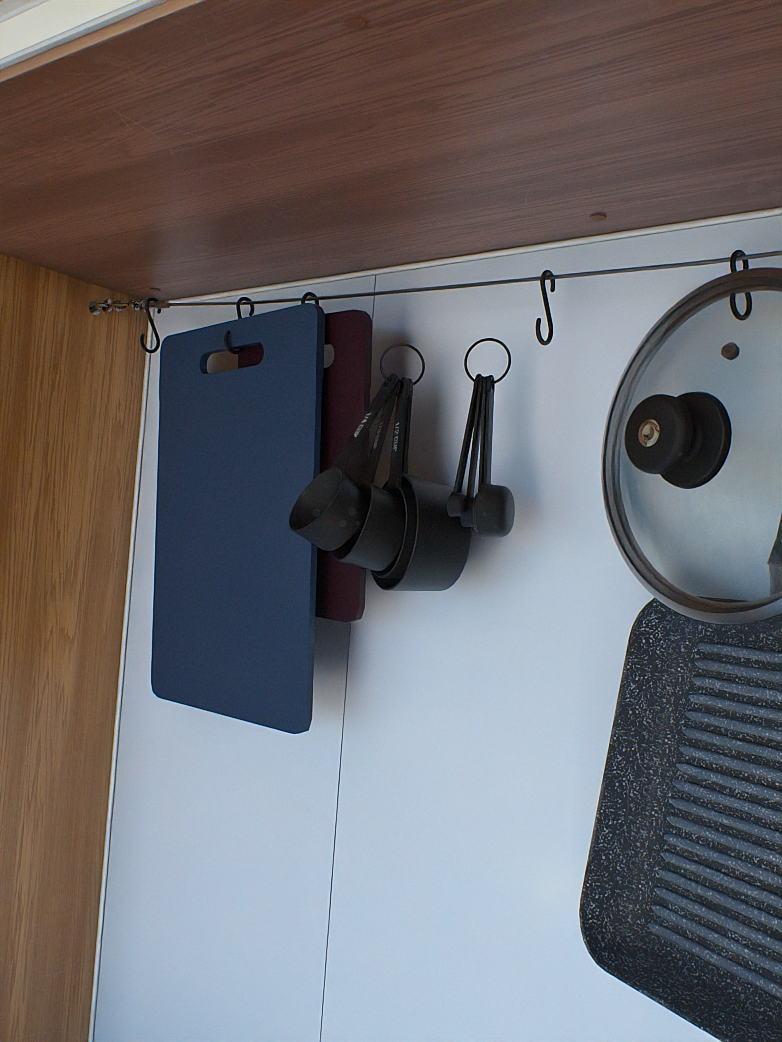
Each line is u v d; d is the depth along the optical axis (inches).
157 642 37.62
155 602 37.82
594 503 29.86
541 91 21.71
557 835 29.69
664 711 27.15
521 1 18.39
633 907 26.50
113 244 34.69
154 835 39.85
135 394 41.97
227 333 34.44
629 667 27.06
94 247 35.19
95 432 40.37
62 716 39.47
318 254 34.18
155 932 39.37
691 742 26.31
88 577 40.29
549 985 29.45
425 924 32.12
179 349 37.07
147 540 41.55
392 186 27.67
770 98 21.31
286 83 22.17
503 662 31.23
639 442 23.34
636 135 23.50
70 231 33.60
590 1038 28.58
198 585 35.68
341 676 34.95
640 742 27.00
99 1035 40.79
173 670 36.74
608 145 24.13
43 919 39.03
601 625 29.41
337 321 31.37
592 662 29.48
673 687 27.18
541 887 29.85
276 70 21.61
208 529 35.32
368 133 24.41
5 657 37.35
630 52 19.87
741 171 25.08
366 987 33.26
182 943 38.45
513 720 30.86
